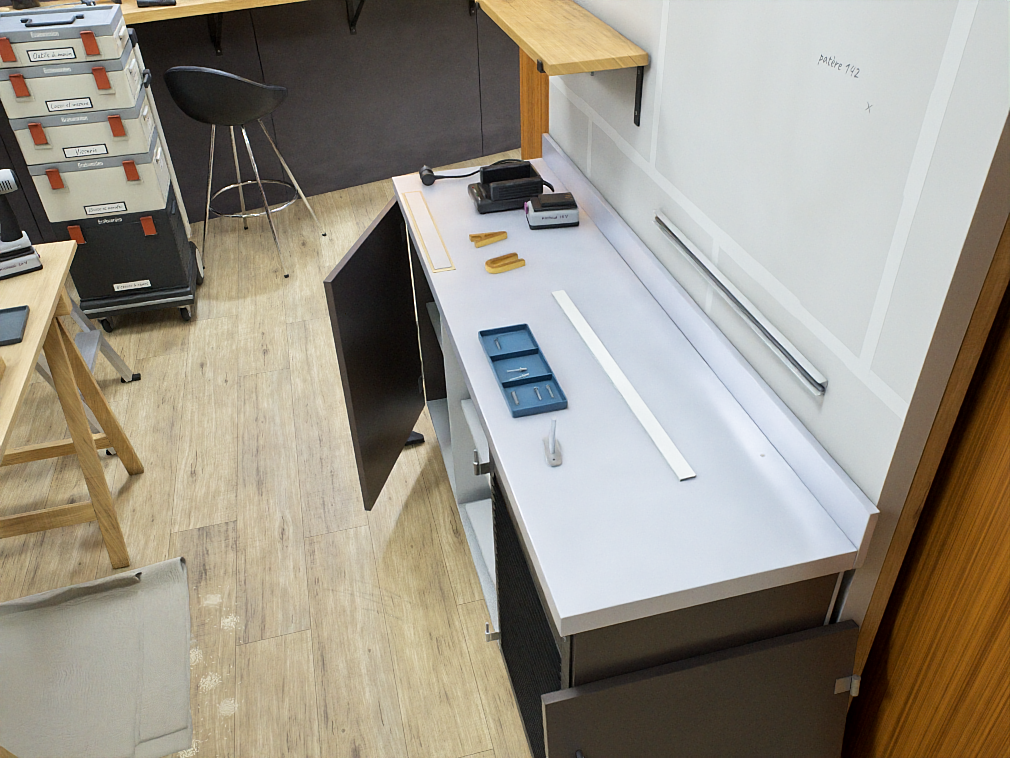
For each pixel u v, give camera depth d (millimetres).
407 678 2034
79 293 3200
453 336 1618
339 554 2365
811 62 1092
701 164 1441
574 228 1980
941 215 913
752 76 1236
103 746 1917
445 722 1937
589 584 1115
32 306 1967
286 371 3106
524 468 1304
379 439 2329
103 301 3225
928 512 1187
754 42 1216
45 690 2042
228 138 4050
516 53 4545
